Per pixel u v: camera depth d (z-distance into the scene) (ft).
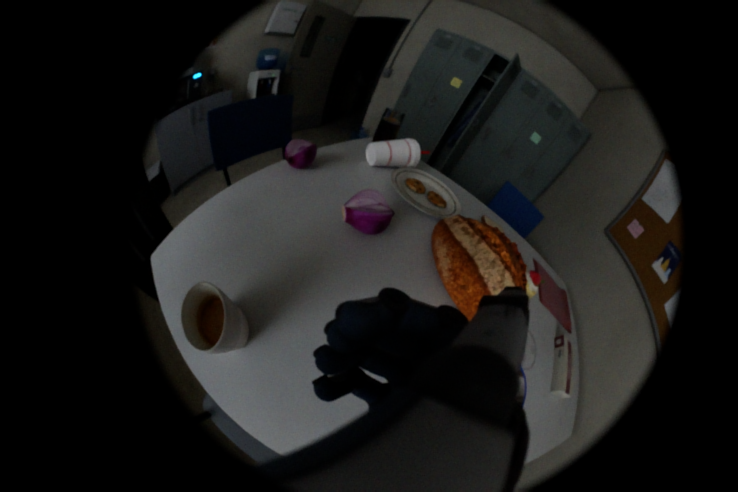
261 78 2.045
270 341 0.362
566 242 2.444
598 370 0.555
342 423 0.284
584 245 1.914
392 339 0.174
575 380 0.702
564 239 2.536
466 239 0.771
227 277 0.382
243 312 0.360
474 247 0.733
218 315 0.238
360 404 0.360
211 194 2.233
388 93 5.108
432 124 4.331
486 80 3.007
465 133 3.555
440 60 2.799
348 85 7.961
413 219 1.086
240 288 0.398
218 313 0.241
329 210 0.829
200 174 2.079
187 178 1.545
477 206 1.768
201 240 0.356
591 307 1.263
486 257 0.695
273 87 2.852
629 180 0.867
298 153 0.775
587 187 2.164
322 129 6.880
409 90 3.790
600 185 1.734
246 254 0.480
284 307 0.461
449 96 3.546
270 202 0.677
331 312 0.538
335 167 1.094
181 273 0.220
